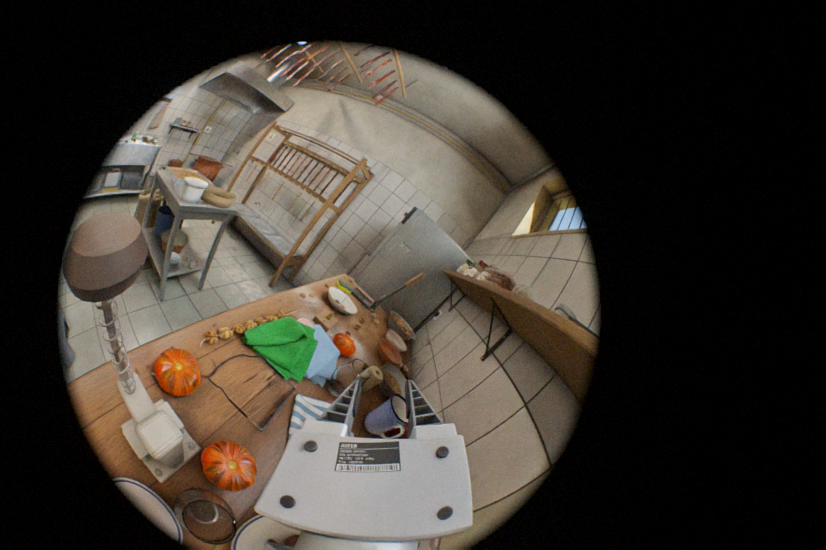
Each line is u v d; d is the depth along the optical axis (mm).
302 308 740
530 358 314
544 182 487
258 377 414
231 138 2260
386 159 1767
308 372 501
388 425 444
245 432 301
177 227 863
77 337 397
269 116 1993
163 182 794
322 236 2313
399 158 1706
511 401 297
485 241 1283
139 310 941
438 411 547
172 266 1102
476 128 882
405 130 1520
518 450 178
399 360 864
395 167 1767
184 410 249
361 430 481
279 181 2325
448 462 53
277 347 500
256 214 2563
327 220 2268
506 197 1307
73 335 367
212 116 1527
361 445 73
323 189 2049
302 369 500
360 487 53
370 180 1930
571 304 212
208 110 1353
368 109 1542
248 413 335
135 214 1035
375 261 1420
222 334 409
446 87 575
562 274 280
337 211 2070
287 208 2406
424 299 1357
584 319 145
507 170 1056
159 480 122
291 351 503
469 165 1385
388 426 445
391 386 672
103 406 122
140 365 231
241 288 1926
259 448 293
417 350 1132
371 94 1404
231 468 201
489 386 414
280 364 468
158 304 1104
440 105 928
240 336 461
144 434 62
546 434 133
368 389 605
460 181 1520
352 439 77
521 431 206
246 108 1792
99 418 102
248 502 195
